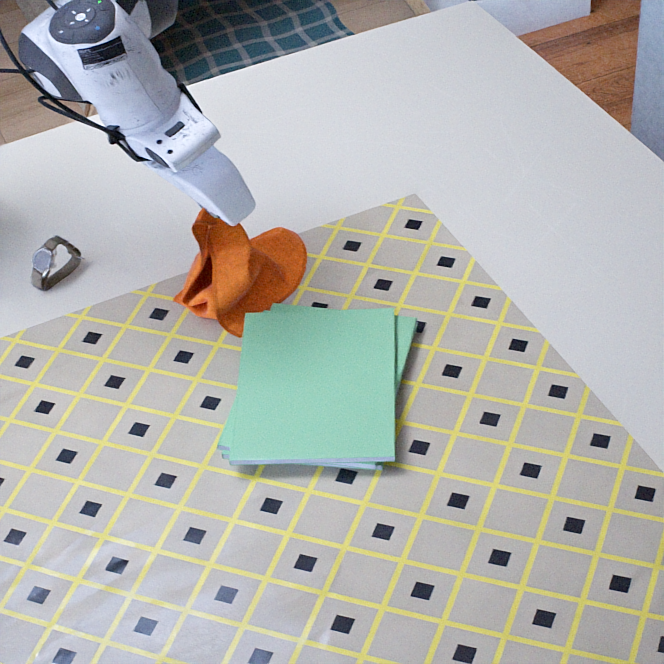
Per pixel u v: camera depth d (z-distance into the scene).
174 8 1.338
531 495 1.309
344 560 1.270
